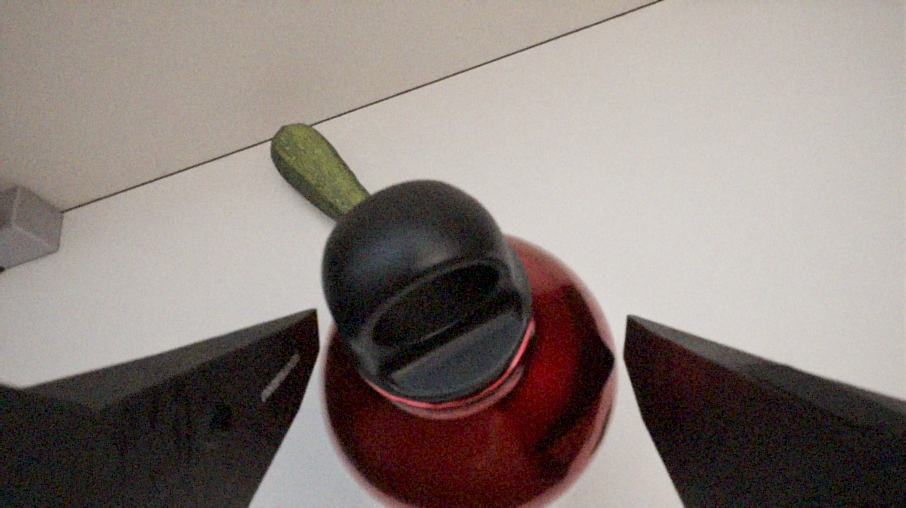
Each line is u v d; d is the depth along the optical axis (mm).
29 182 352
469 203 70
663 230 284
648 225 287
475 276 79
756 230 274
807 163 288
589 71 353
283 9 302
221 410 73
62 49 287
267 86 341
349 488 248
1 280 359
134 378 64
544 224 300
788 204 278
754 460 65
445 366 80
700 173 297
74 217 376
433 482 94
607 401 101
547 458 94
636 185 301
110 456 56
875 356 234
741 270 265
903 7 329
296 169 313
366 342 70
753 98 316
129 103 324
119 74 307
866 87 305
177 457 67
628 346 104
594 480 231
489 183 322
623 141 319
